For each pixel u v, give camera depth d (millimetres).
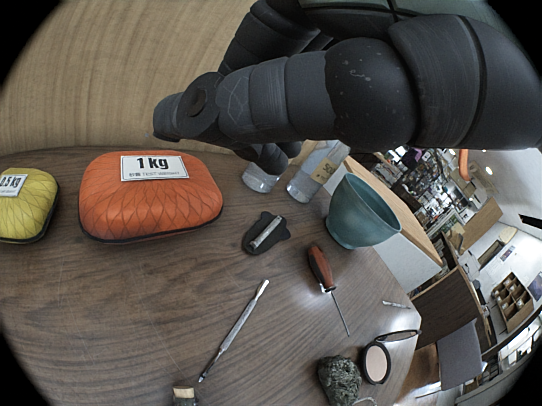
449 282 817
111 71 134
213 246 208
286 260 252
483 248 2517
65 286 78
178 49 170
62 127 129
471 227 1455
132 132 229
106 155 136
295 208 363
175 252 175
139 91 187
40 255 69
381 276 355
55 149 133
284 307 196
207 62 211
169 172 165
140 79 173
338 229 334
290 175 465
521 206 998
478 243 2942
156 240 171
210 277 178
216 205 196
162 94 214
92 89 131
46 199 81
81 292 87
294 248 279
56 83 74
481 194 2855
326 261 253
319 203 438
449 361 680
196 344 122
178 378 91
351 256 347
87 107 144
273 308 188
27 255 54
